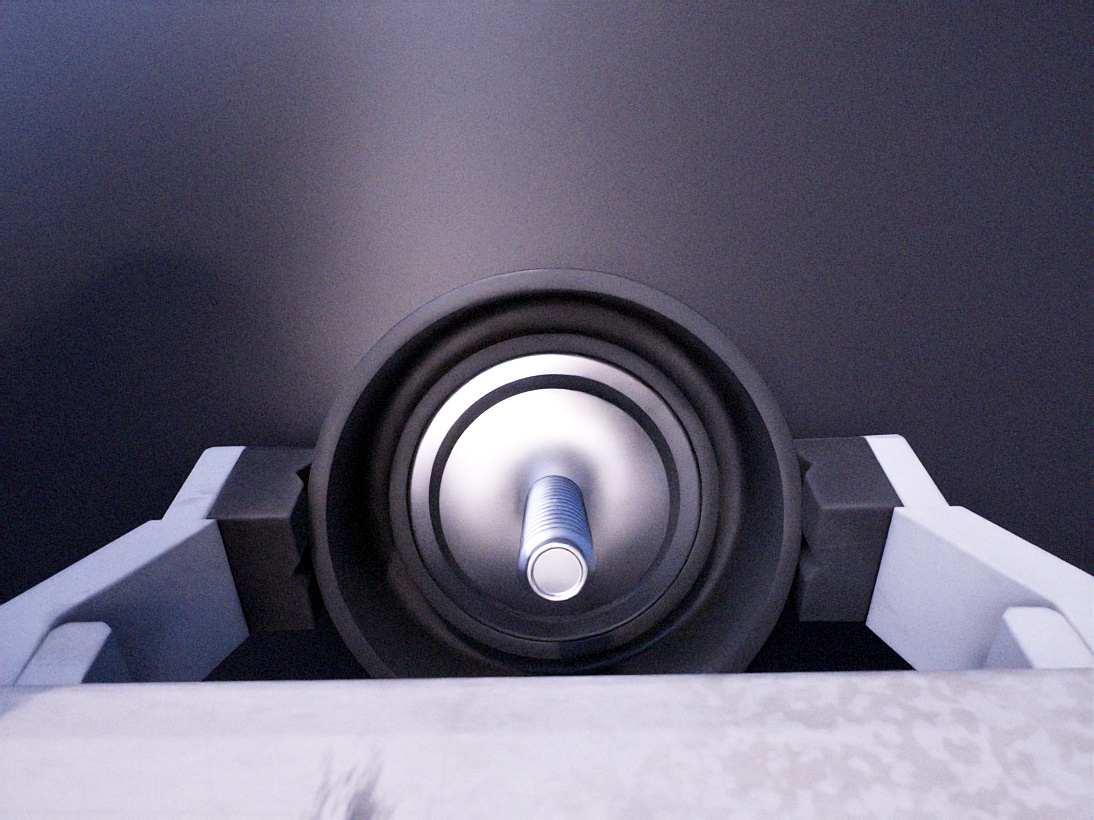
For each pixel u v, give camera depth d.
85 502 0.124
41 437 0.123
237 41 0.118
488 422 0.111
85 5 0.117
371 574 0.118
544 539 0.081
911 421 0.124
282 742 0.059
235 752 0.058
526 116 0.119
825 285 0.122
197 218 0.120
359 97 0.119
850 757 0.057
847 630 0.127
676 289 0.122
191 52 0.118
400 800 0.055
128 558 0.089
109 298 0.121
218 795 0.056
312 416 0.123
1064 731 0.058
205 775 0.057
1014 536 0.089
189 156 0.119
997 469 0.125
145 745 0.059
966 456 0.124
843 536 0.097
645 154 0.120
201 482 0.101
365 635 0.104
